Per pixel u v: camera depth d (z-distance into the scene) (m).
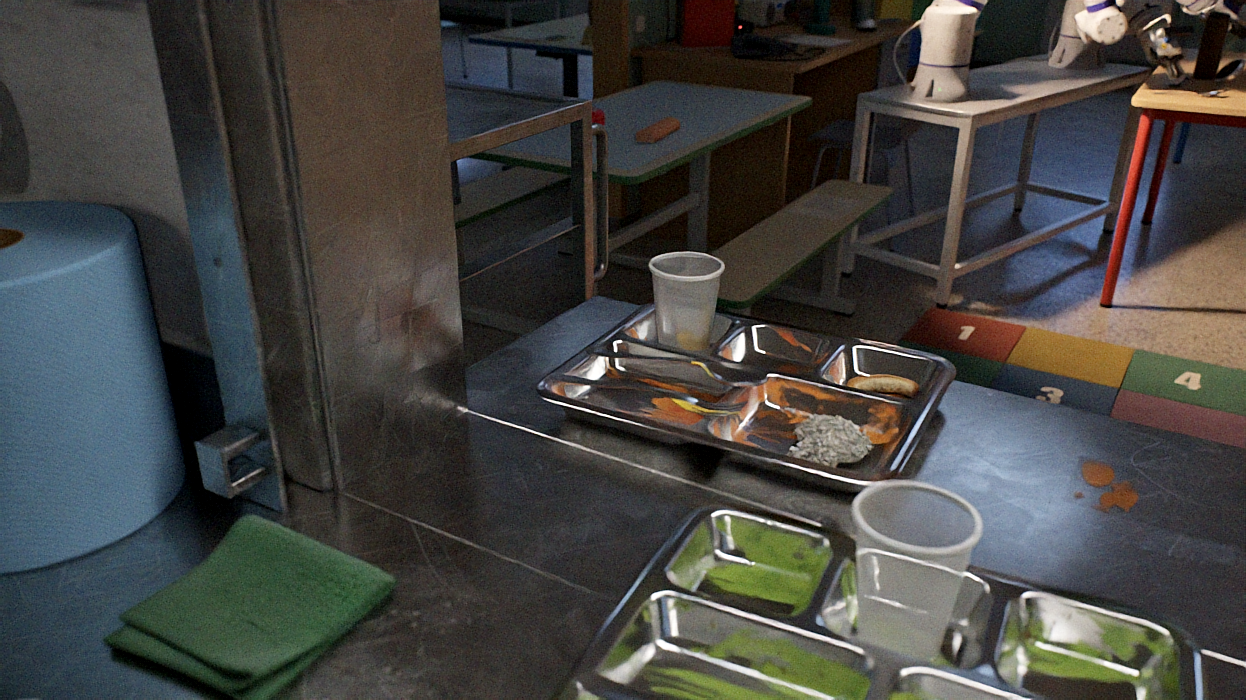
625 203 4.122
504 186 3.431
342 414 0.788
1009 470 0.840
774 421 0.913
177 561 0.725
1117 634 0.632
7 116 0.869
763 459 0.800
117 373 0.717
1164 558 0.734
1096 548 0.744
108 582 0.704
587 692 0.568
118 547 0.740
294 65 0.675
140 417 0.744
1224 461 0.855
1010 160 5.297
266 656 0.614
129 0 0.731
